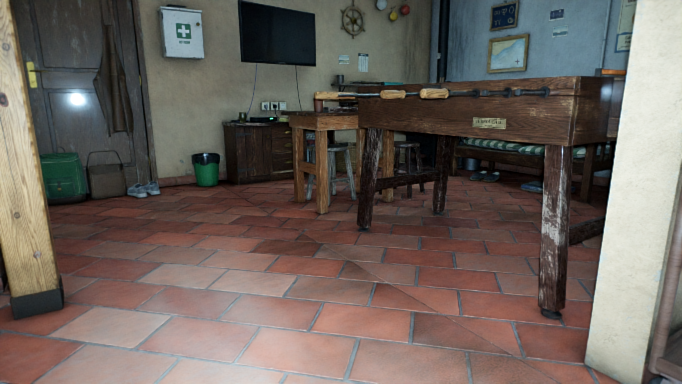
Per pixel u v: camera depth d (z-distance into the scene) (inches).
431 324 59.58
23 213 59.85
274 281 74.05
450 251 87.88
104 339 56.42
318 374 48.93
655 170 41.62
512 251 87.56
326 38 181.18
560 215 58.21
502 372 49.05
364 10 188.87
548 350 53.23
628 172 43.71
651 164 41.84
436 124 74.82
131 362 51.46
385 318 61.26
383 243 92.99
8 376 48.99
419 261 82.63
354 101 195.20
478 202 128.85
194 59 153.59
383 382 47.46
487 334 56.95
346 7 183.62
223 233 100.82
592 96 56.10
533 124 58.84
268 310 63.88
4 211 58.62
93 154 143.11
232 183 160.95
